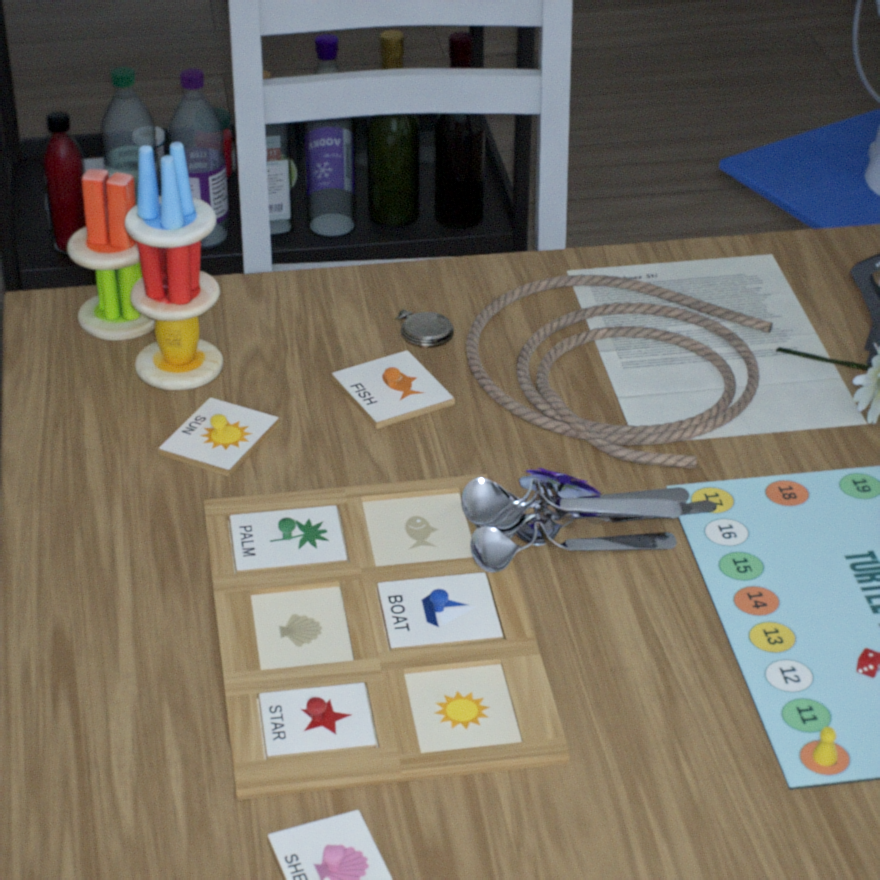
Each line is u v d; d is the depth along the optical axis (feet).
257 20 8.061
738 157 8.026
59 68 13.564
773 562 5.565
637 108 13.137
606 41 13.930
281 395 6.208
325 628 5.330
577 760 4.973
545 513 5.639
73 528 5.687
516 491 5.831
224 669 5.175
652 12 14.307
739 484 5.844
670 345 6.435
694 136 12.834
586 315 6.530
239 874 4.677
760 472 5.908
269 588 5.431
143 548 5.618
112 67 13.579
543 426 6.058
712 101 13.220
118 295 6.449
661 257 6.865
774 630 5.341
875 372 6.025
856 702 5.125
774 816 4.828
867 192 7.807
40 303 6.619
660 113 13.083
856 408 6.164
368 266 6.811
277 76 13.483
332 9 8.116
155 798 4.866
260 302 6.629
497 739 5.005
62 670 5.223
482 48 11.040
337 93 8.283
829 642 5.305
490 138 11.012
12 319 6.542
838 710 5.102
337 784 4.882
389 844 4.752
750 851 4.739
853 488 5.831
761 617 5.382
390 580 5.457
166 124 12.934
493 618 5.330
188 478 5.873
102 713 5.097
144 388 6.235
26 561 5.571
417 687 5.153
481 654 5.224
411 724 5.019
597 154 12.640
